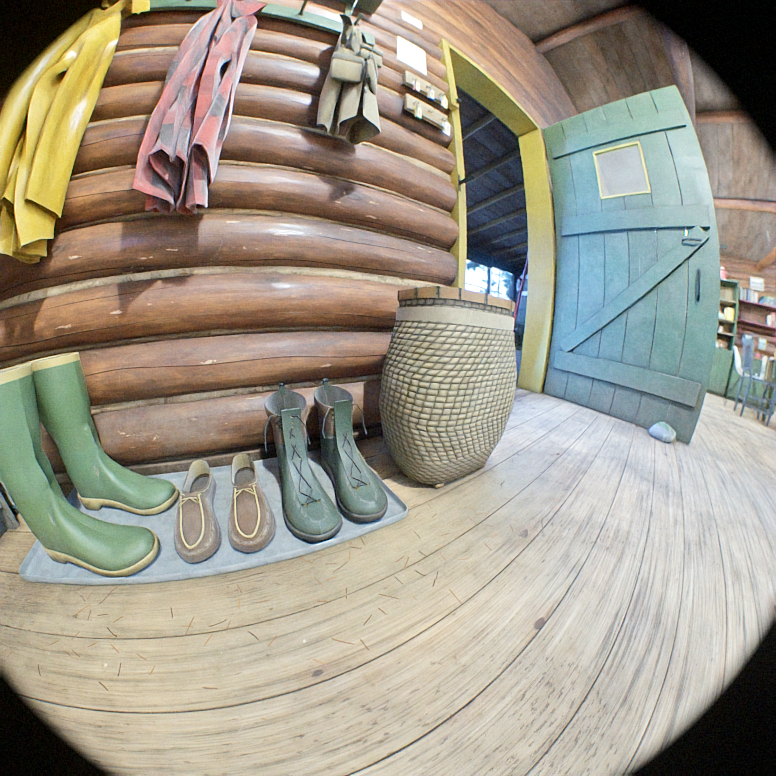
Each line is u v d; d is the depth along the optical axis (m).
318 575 0.329
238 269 0.529
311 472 0.500
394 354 0.543
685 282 0.515
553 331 1.326
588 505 0.431
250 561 0.317
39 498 0.151
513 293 5.514
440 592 0.297
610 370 0.981
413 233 0.727
